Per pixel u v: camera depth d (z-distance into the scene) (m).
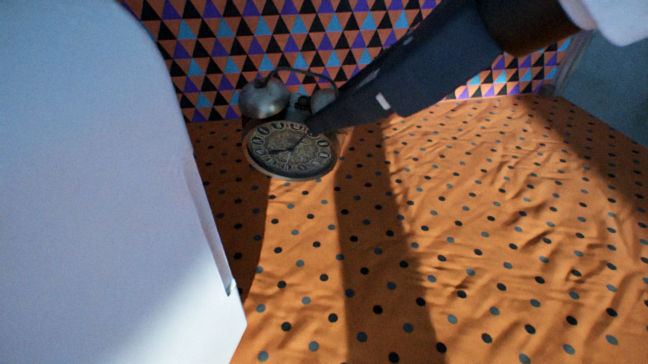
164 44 0.649
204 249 0.252
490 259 0.481
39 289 0.133
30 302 0.131
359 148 0.696
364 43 0.723
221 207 0.559
